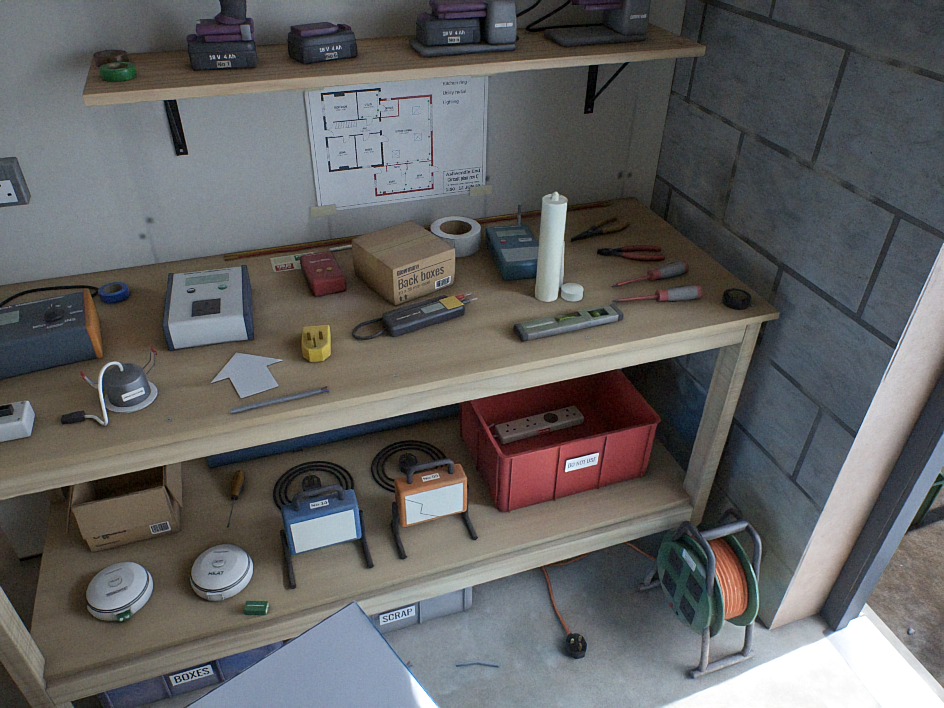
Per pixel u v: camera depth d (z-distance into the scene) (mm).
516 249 1629
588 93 1762
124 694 1636
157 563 1695
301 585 1652
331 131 1608
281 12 1444
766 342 1672
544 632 1851
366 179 1699
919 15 1170
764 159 1567
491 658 1791
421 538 1765
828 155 1398
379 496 1874
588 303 1534
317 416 1293
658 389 2172
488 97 1688
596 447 1805
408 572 1685
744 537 1895
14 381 1294
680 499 1880
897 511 1595
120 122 1460
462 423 2020
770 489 1756
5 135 1406
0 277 1554
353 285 1579
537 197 1888
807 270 1508
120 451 1172
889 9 1218
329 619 1147
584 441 1776
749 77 1563
